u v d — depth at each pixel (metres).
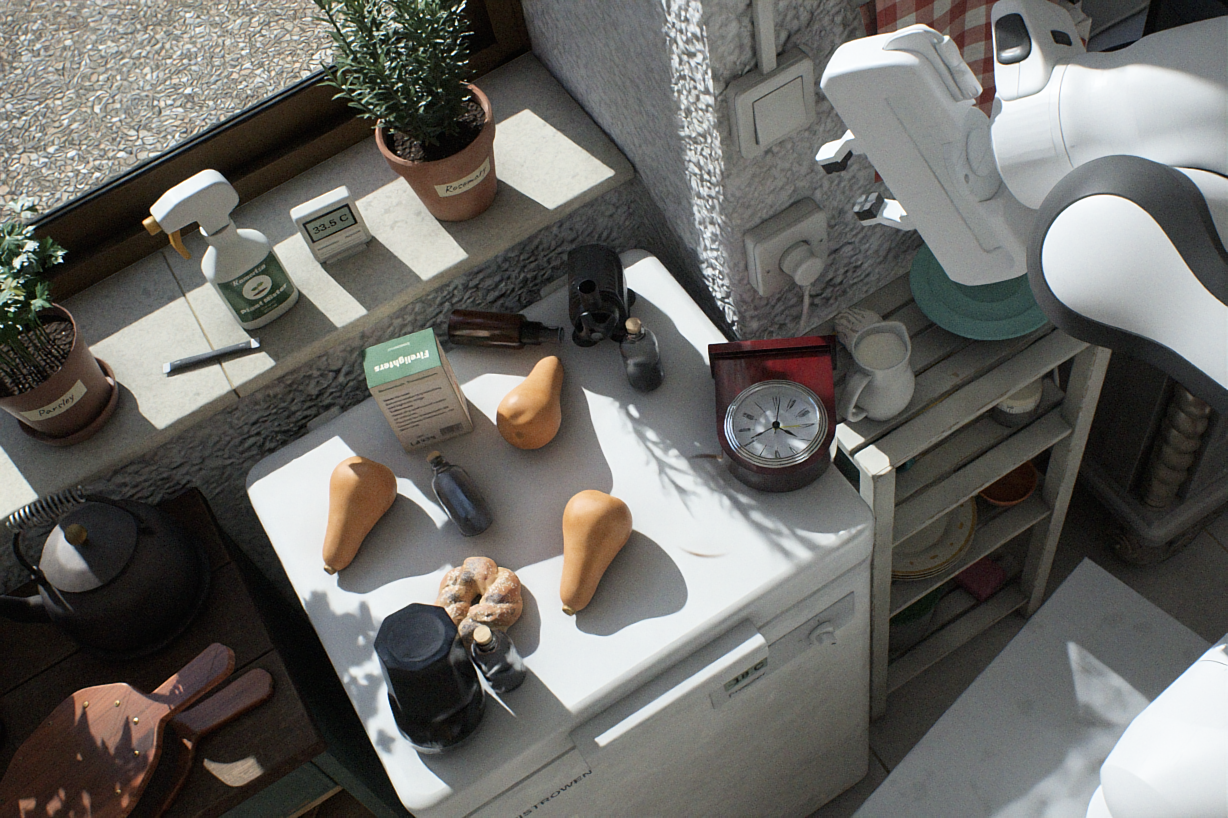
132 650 1.390
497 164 1.520
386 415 1.326
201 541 1.451
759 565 1.254
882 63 0.813
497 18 1.554
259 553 1.670
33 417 1.341
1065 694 1.309
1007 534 1.758
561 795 1.329
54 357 1.333
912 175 0.874
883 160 0.875
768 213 1.323
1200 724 0.896
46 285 1.233
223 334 1.446
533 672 1.232
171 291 1.494
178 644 1.385
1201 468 1.838
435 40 1.269
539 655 1.240
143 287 1.504
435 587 1.297
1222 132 0.711
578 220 1.542
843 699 1.607
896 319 1.481
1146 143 0.739
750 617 1.248
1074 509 2.163
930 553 1.727
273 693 1.333
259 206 1.545
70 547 1.312
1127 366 1.759
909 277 1.428
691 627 1.231
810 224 1.327
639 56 1.277
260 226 1.527
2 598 1.323
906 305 1.499
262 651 1.365
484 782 1.192
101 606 1.302
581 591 1.238
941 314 1.393
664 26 1.174
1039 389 1.557
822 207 1.369
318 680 1.598
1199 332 0.651
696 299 1.565
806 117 1.198
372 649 1.272
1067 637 1.340
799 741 1.634
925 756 1.298
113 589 1.303
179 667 1.370
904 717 2.022
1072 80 0.767
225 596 1.407
